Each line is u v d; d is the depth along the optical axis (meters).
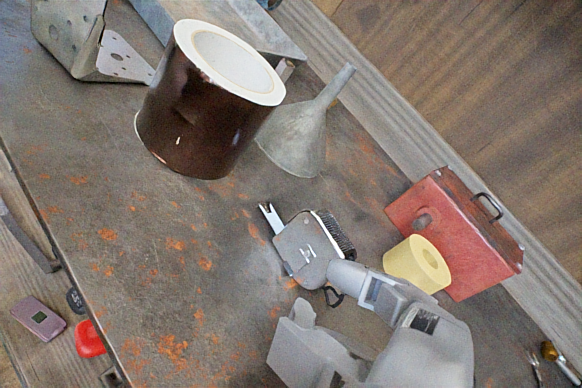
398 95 0.658
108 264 0.213
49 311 0.727
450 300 0.459
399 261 0.392
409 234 0.487
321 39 0.728
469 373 0.134
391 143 0.687
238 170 0.357
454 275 0.456
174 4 0.525
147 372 0.188
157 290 0.221
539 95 0.548
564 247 0.571
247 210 0.325
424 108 0.657
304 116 0.406
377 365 0.136
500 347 0.461
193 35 0.266
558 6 0.510
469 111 0.613
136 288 0.214
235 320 0.242
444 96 0.632
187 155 0.286
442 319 0.163
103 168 0.256
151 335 0.201
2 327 0.675
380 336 0.326
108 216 0.233
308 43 0.749
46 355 0.690
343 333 0.298
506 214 0.592
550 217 0.574
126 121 0.302
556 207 0.566
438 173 0.451
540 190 0.575
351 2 0.697
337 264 0.241
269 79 0.308
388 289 0.209
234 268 0.271
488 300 0.538
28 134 0.236
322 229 0.275
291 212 0.366
